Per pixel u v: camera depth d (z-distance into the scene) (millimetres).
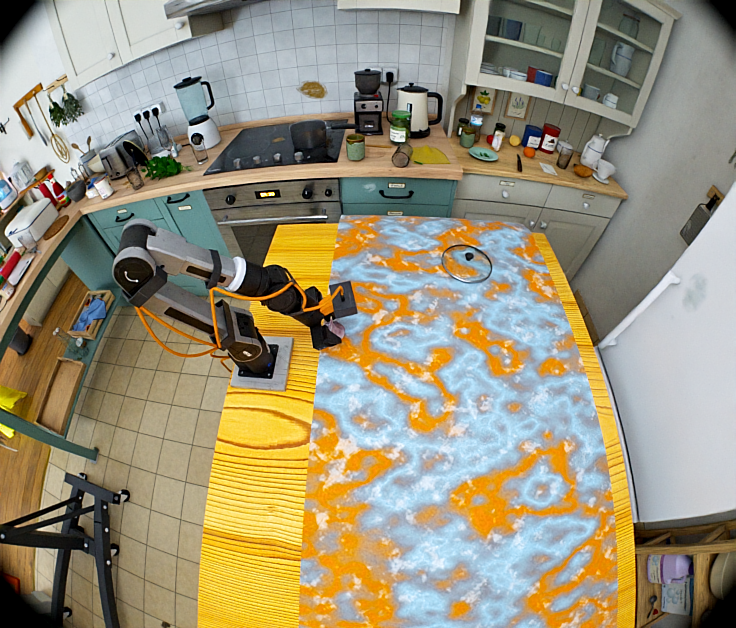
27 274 774
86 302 1411
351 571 426
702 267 408
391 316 767
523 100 1208
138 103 1138
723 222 333
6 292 662
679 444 431
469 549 445
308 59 1110
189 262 371
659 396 530
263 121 1366
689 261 447
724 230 334
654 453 507
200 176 1058
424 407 626
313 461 557
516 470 534
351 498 514
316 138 1101
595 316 1568
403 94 1067
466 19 808
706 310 400
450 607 374
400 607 380
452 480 531
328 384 659
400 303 791
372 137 1201
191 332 1655
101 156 1034
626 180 1188
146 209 1137
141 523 977
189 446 1254
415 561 437
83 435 1196
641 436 569
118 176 1151
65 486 983
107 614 539
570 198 1246
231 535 455
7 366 1382
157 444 1239
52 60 695
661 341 543
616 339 727
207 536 447
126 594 717
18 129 929
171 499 1081
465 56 910
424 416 614
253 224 1237
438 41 1029
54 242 906
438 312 773
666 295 529
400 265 872
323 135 1122
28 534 449
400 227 972
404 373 675
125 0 504
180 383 1455
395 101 1306
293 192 1110
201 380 1473
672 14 436
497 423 598
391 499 513
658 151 910
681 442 426
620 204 1271
